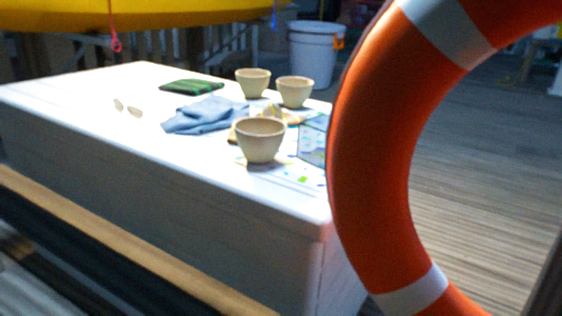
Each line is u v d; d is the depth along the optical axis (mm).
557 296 259
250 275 695
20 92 1016
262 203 608
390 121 390
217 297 412
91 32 1623
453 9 322
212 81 1178
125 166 791
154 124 864
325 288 697
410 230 450
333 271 713
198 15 1955
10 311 1041
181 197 722
